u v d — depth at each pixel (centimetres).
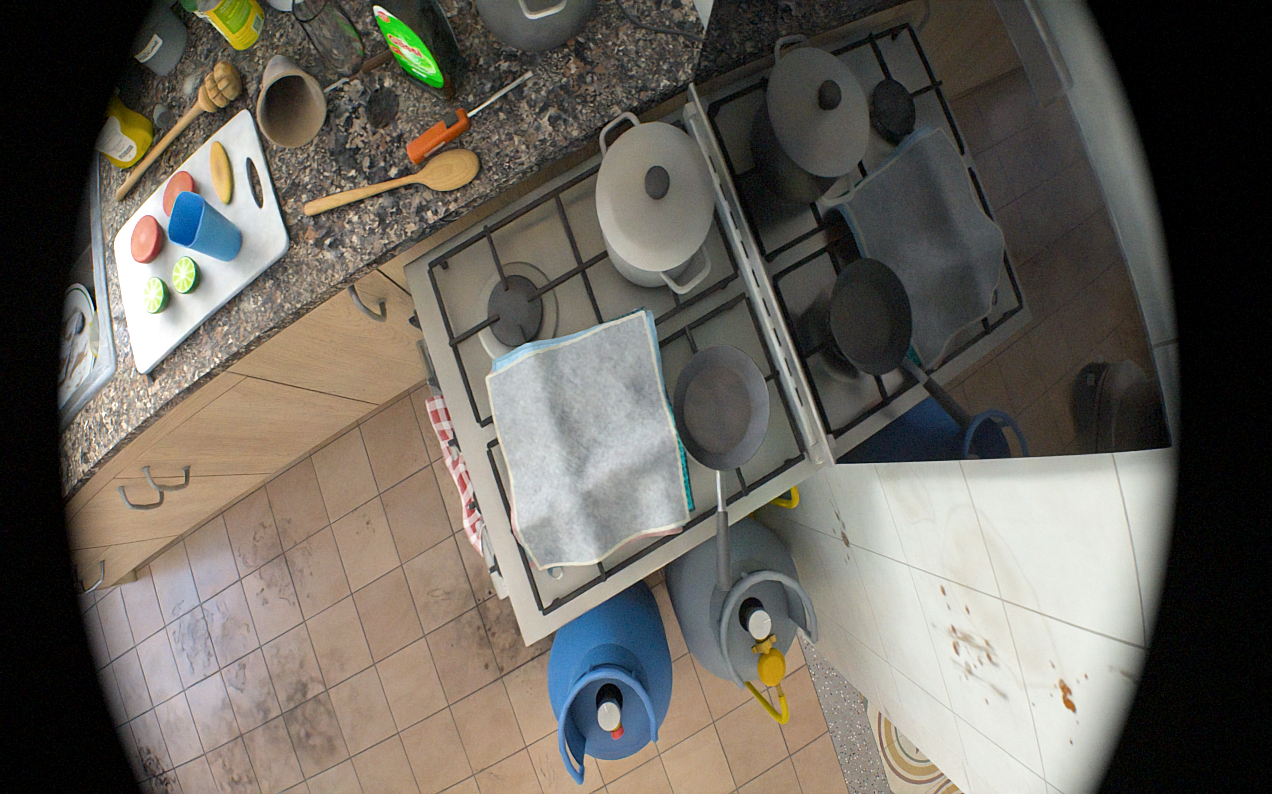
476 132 76.2
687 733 158.8
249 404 101.7
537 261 80.1
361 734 158.6
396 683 159.7
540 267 80.0
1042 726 48.9
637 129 67.4
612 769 158.1
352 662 160.0
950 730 72.3
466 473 90.9
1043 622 45.2
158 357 73.1
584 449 74.5
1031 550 44.6
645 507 75.1
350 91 76.7
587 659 102.3
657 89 76.6
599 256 76.0
